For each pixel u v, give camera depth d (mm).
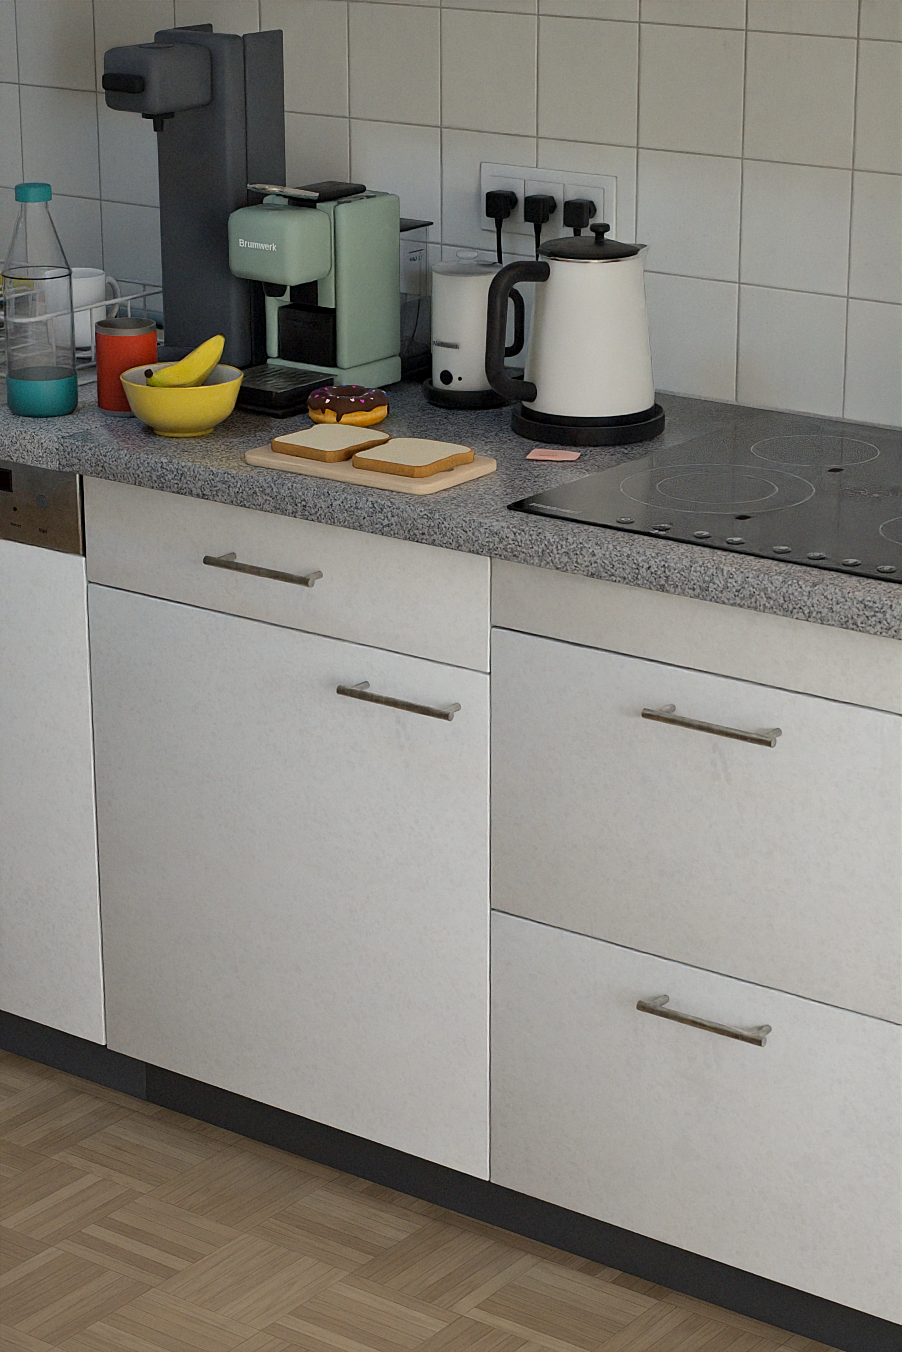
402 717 3366
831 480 3315
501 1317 3376
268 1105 3757
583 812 3244
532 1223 3538
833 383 3592
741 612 3055
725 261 3640
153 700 3598
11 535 3668
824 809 3055
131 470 3470
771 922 3131
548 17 3705
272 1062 3632
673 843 3182
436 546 3274
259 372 3705
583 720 3213
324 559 3377
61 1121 3839
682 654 3112
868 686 2986
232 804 3562
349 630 3381
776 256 3595
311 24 3930
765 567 3005
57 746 3720
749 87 3559
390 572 3323
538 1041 3366
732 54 3562
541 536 3136
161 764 3618
